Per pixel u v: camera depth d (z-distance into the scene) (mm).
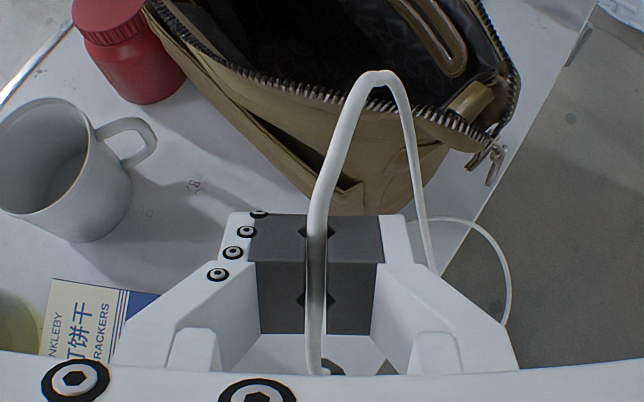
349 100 102
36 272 369
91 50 347
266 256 89
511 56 412
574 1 431
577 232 1273
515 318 1212
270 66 406
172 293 79
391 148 225
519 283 1239
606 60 1439
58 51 436
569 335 1190
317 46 395
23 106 321
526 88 402
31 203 361
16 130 331
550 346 1184
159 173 391
